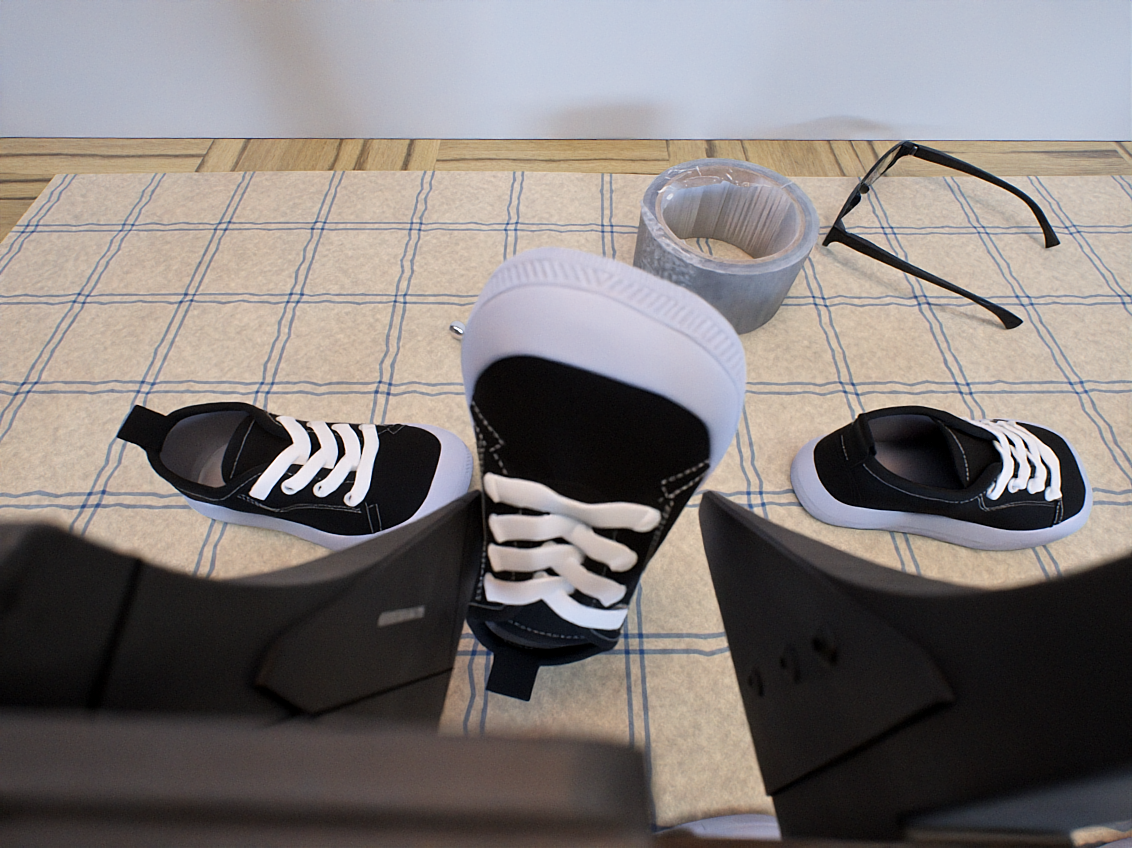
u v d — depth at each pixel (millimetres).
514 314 95
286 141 436
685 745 214
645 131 435
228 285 346
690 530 261
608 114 421
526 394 101
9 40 370
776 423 294
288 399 300
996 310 320
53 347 318
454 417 295
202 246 365
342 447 237
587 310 92
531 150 432
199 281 348
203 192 396
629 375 95
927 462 269
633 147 436
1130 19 364
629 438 103
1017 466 223
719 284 285
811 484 254
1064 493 237
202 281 348
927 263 362
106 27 363
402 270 355
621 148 435
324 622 63
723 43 375
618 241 371
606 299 92
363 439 238
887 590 59
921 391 306
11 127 427
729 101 413
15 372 308
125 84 398
